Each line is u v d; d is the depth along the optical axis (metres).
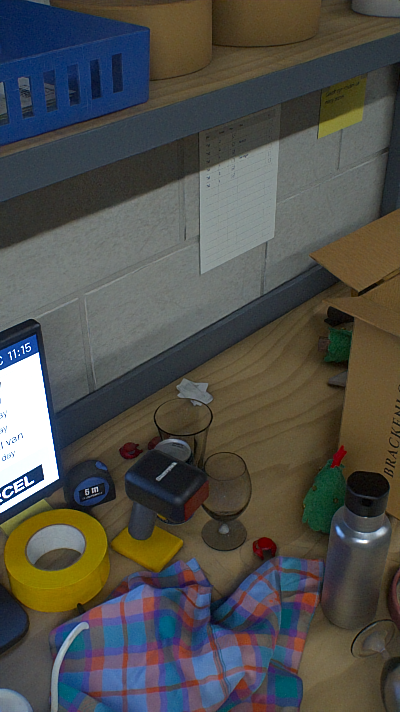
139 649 0.905
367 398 1.053
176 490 0.931
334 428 1.278
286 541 1.080
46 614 0.986
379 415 1.049
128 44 0.665
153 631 0.902
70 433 1.248
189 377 1.399
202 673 0.834
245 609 0.948
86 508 1.132
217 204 1.356
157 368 1.344
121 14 0.732
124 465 1.211
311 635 0.956
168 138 0.708
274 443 1.249
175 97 0.726
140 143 0.685
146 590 0.927
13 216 1.057
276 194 1.475
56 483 1.019
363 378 1.043
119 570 1.042
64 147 0.627
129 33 0.662
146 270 1.296
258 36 0.871
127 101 0.693
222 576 1.032
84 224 1.156
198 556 1.060
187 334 1.451
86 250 1.180
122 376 1.303
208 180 1.313
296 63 0.820
